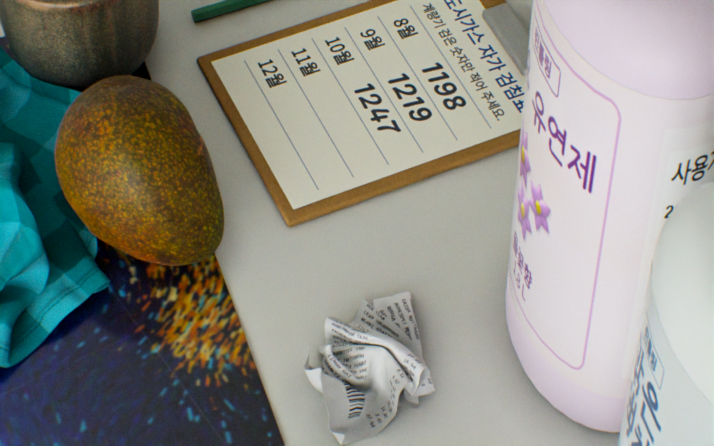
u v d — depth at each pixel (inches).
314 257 38.22
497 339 37.02
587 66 29.09
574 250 32.21
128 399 36.12
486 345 36.93
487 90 40.71
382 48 41.45
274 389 36.32
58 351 36.78
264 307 37.48
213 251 37.54
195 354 36.75
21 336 36.94
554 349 34.58
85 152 36.13
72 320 37.23
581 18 28.82
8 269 36.43
